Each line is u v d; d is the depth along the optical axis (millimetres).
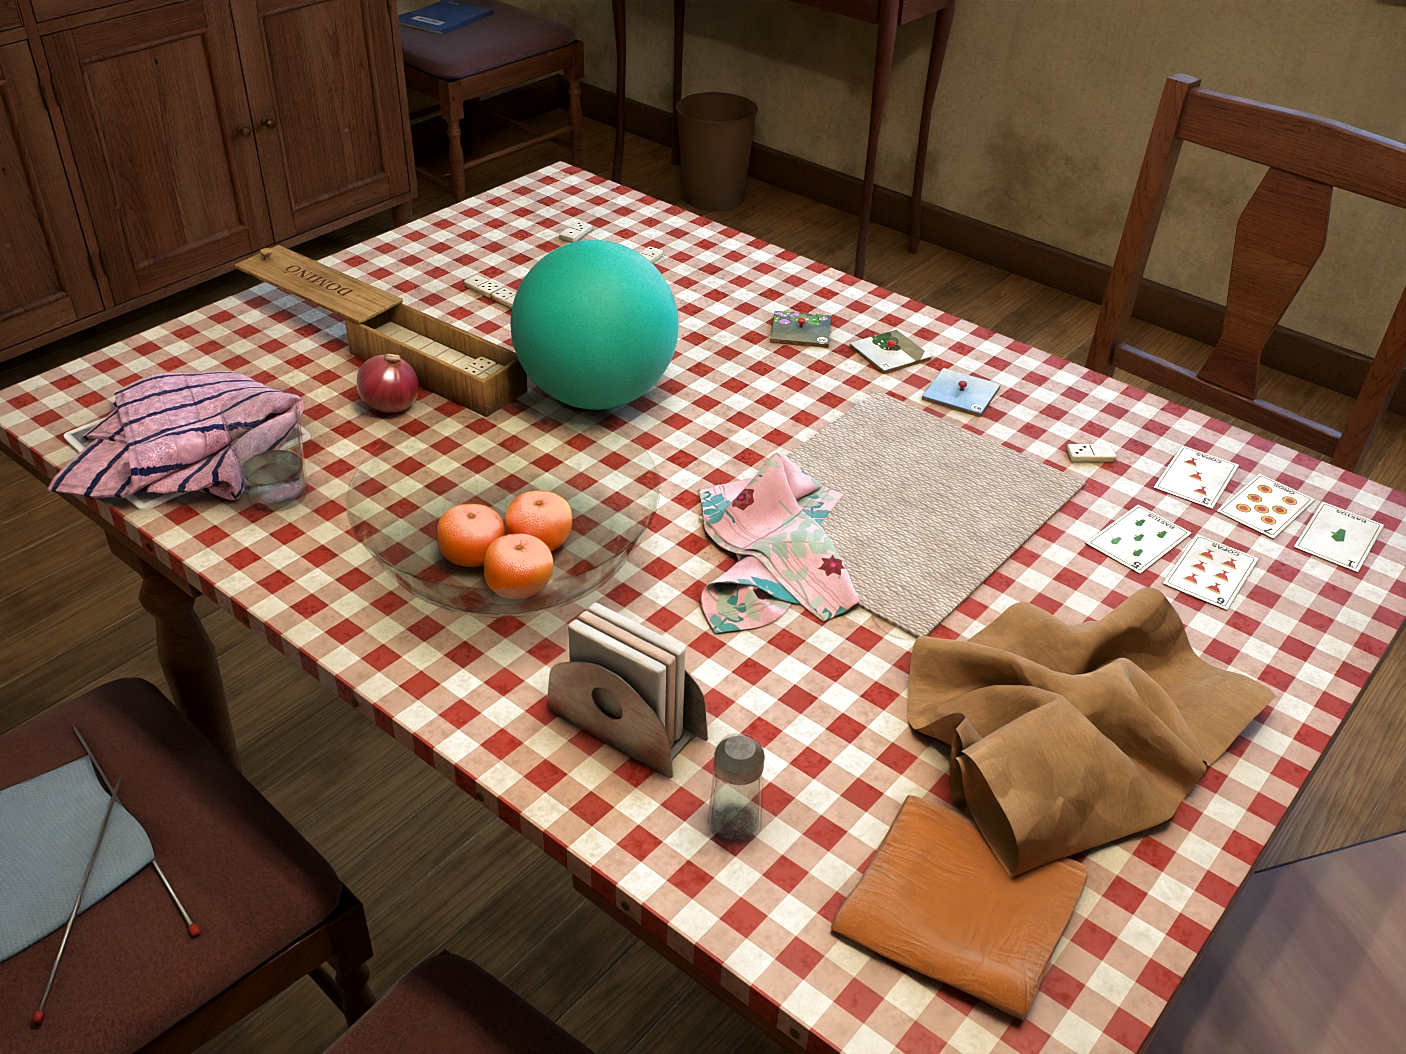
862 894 941
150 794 1379
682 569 1237
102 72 2532
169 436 1287
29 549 2398
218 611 2285
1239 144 1736
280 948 1274
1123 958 922
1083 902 958
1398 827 1995
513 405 1447
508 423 1419
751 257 1744
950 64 3234
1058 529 1305
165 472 1280
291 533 1260
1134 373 1972
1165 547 1285
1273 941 1378
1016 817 946
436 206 3578
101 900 1275
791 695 1113
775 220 3579
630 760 1050
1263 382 2999
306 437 1380
